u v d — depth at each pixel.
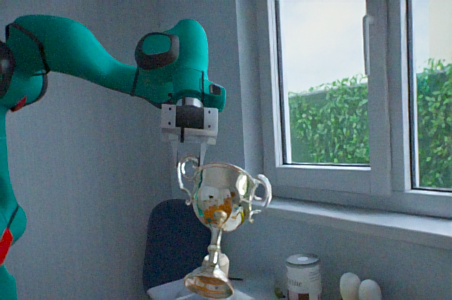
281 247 1.455
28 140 1.696
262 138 1.638
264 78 1.561
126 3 1.942
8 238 1.102
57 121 1.761
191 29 1.009
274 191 1.604
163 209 1.857
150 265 1.883
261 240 1.543
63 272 1.787
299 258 1.235
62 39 0.996
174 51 0.979
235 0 1.545
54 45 0.996
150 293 1.302
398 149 1.163
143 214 2.009
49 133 1.743
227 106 1.645
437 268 1.006
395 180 1.179
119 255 1.938
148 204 2.024
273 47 1.535
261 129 1.634
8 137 1.653
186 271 1.760
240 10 1.558
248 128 1.591
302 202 1.443
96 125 1.861
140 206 1.998
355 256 1.197
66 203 1.788
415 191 1.146
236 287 1.441
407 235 1.016
